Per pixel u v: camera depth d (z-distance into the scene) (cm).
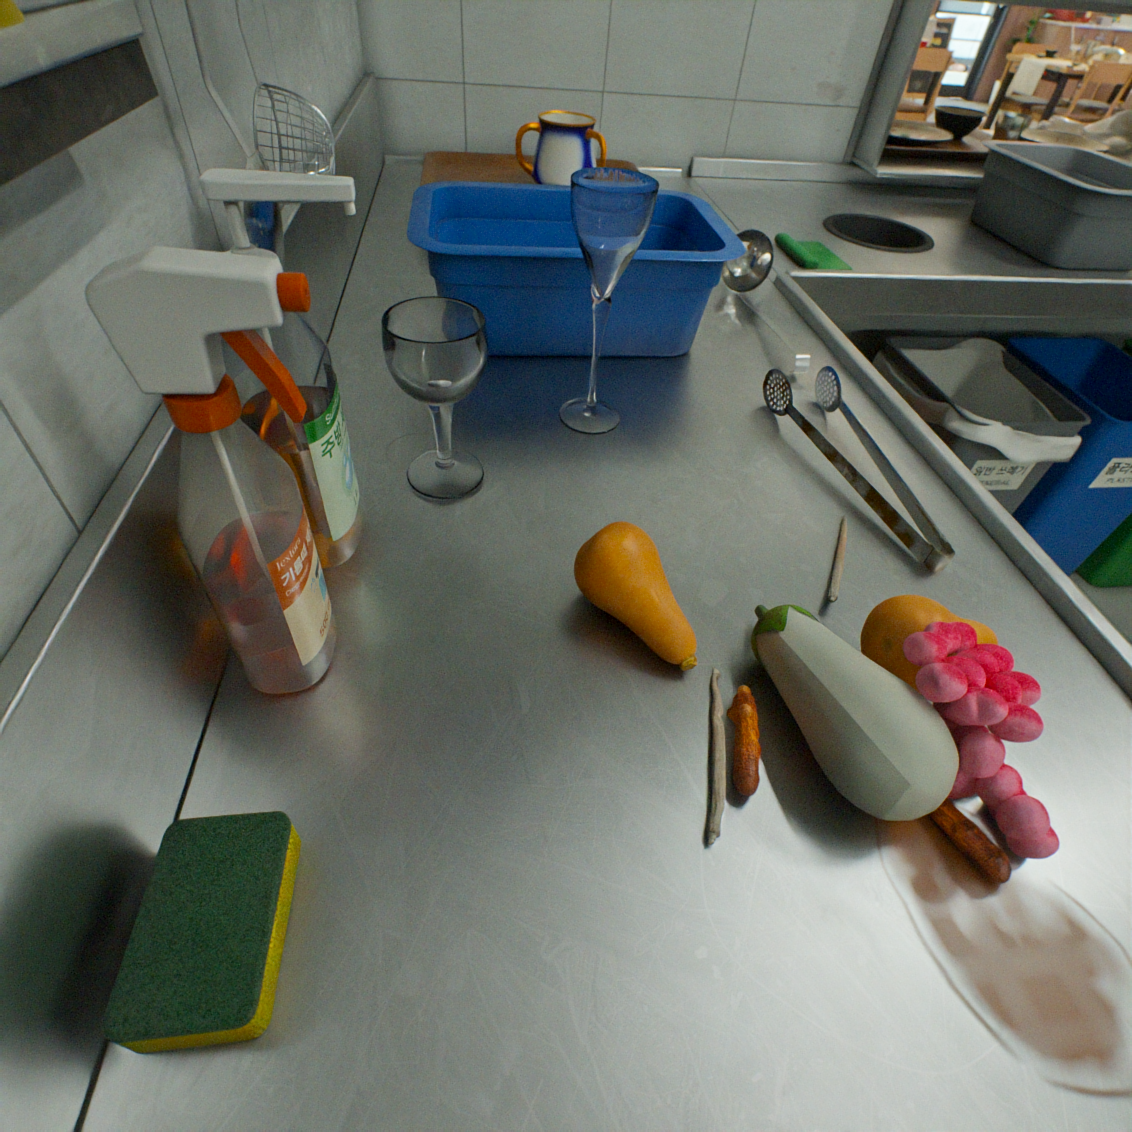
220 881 31.3
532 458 63.5
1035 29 792.8
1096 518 161.8
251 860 32.1
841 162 147.1
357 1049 29.6
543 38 125.4
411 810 37.7
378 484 59.0
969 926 35.1
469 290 71.1
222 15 52.0
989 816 39.8
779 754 41.9
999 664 38.6
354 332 79.9
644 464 64.0
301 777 38.7
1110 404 168.6
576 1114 28.5
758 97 136.4
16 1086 23.7
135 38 28.6
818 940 34.2
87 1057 27.9
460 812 37.8
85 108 25.0
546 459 63.5
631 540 46.0
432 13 120.9
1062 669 48.7
